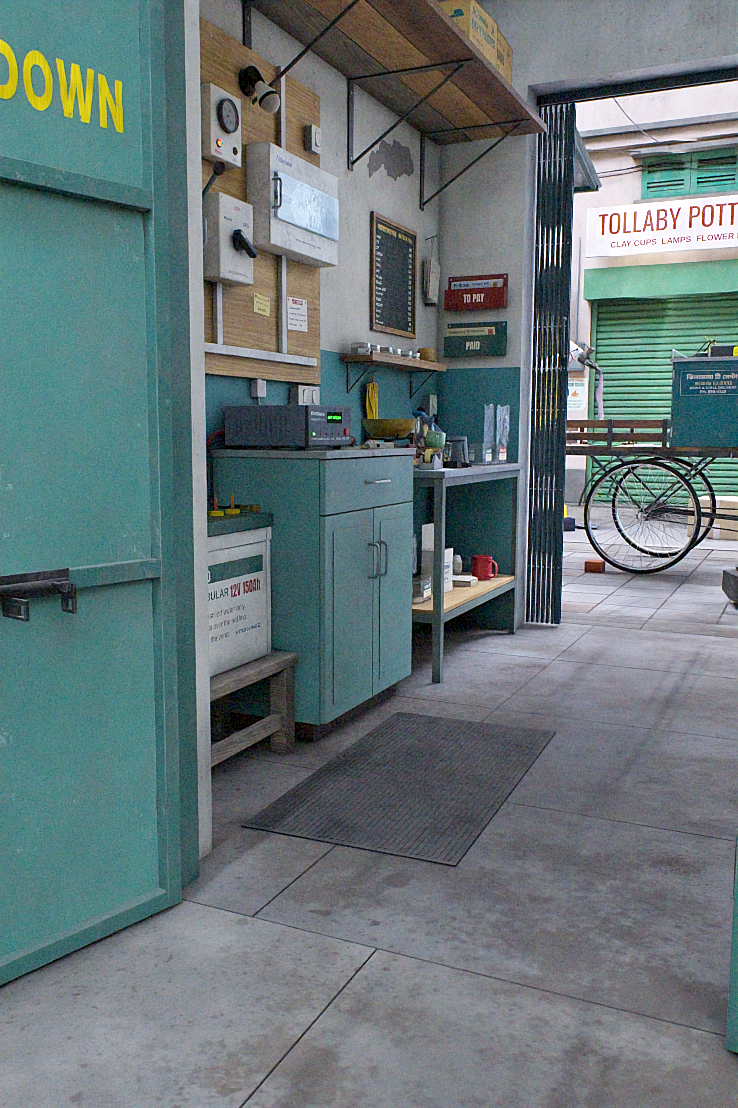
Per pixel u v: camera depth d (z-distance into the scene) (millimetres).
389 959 1617
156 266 1631
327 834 2102
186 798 1853
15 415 1487
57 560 1564
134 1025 1434
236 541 2444
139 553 1687
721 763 2580
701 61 3747
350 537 2762
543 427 4294
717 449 5774
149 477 1689
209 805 2009
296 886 1874
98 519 1617
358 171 3490
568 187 4132
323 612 2655
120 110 1583
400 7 2802
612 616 4626
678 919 1754
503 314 4164
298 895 1838
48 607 1559
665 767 2547
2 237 1447
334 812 2224
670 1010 1478
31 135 1468
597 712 3044
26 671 1538
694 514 5827
